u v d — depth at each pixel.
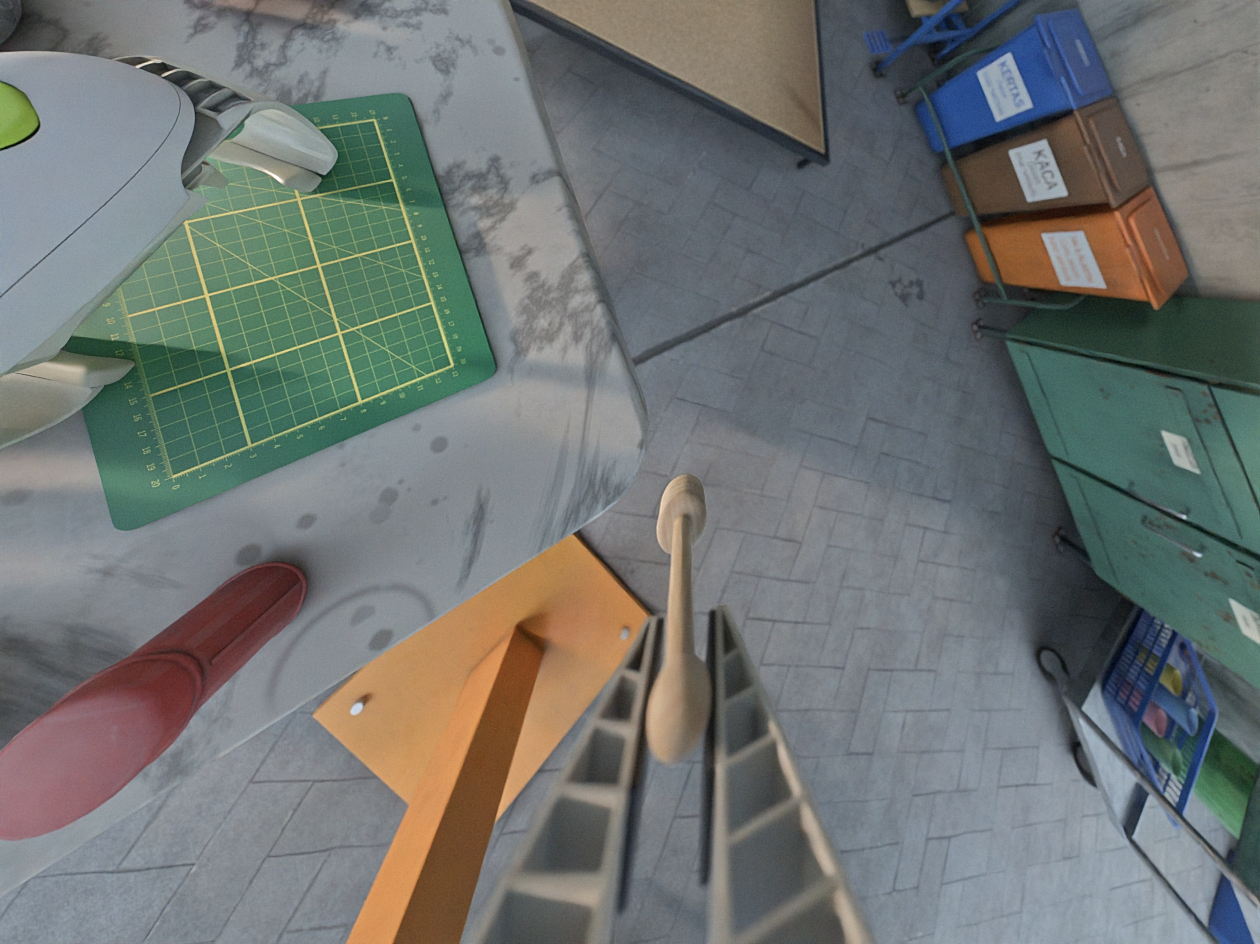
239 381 0.205
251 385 0.207
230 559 0.195
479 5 0.292
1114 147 1.002
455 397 0.242
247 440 0.202
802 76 1.081
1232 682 1.378
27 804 0.128
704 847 0.058
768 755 0.063
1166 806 0.898
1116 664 1.190
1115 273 1.030
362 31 0.259
